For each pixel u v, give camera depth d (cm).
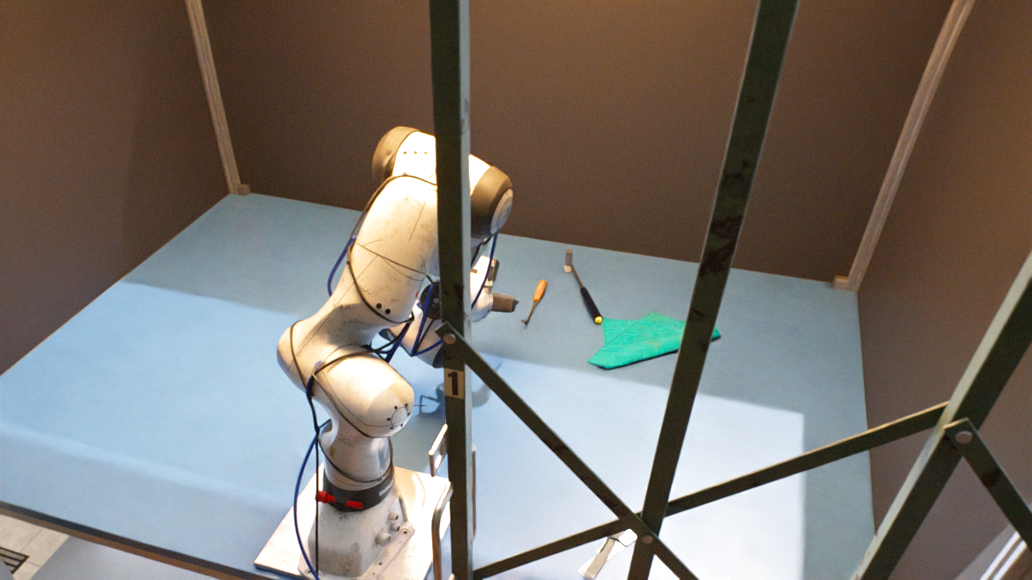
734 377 168.2
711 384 166.4
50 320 179.0
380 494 123.8
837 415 158.8
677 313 186.9
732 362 172.2
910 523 58.3
